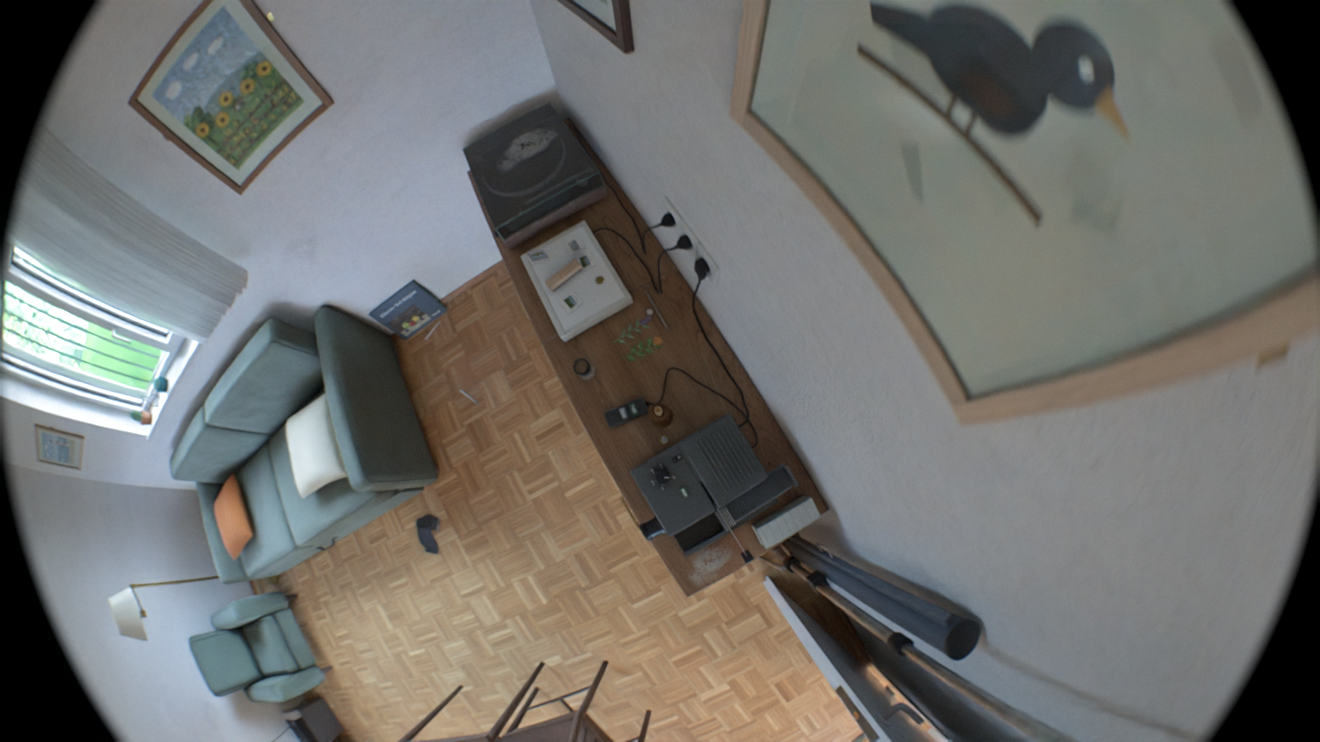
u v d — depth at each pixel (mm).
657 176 796
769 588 1414
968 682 275
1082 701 129
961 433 319
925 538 476
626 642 1460
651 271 1080
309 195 875
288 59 460
